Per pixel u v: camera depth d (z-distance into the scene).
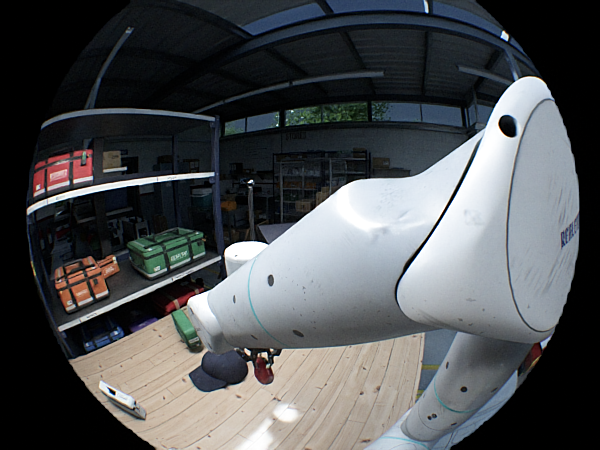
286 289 0.123
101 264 0.893
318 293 0.104
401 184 0.091
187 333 0.735
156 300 1.240
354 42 2.311
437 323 0.062
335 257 0.097
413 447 0.108
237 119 5.934
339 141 4.760
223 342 0.239
